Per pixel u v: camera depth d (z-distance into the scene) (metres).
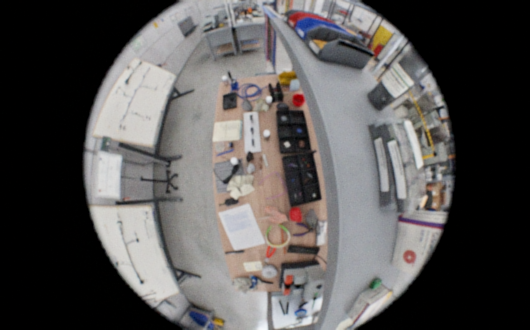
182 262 1.243
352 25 1.876
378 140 0.147
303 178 0.670
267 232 0.598
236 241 0.599
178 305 0.663
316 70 0.193
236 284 0.513
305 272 0.462
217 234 1.390
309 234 0.610
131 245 0.476
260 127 0.730
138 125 0.837
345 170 0.154
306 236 0.608
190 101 1.797
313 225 0.579
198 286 1.143
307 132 0.697
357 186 0.149
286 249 0.593
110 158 0.433
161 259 0.743
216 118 0.744
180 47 1.616
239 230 0.613
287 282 0.431
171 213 1.417
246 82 0.808
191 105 1.776
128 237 0.486
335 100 0.177
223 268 1.276
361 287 0.106
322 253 0.582
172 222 1.388
